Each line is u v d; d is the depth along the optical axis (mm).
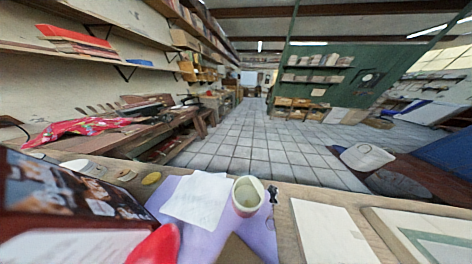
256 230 204
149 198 251
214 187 270
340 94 2366
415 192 830
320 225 203
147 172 320
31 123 569
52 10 544
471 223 203
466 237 183
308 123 2522
